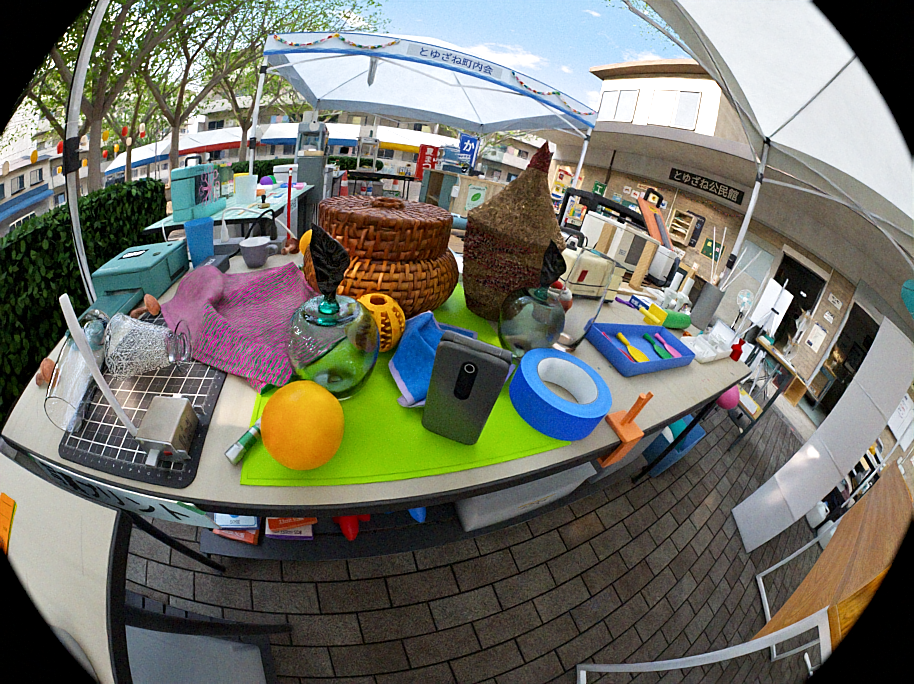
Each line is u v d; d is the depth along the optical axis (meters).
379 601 0.524
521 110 2.913
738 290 3.283
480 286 0.407
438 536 0.637
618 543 0.745
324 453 0.171
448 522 0.678
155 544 0.366
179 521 0.141
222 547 0.425
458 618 0.517
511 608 0.554
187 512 0.133
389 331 0.299
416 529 0.643
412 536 0.624
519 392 0.289
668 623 0.423
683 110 4.195
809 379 1.905
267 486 0.167
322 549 0.531
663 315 0.590
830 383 1.782
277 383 0.238
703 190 3.700
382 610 0.503
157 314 0.274
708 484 0.977
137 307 0.274
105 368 0.168
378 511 0.192
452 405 0.222
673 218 4.419
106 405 0.139
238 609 0.360
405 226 0.315
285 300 0.374
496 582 0.626
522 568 0.670
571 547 0.738
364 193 4.308
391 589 0.563
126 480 0.106
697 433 1.093
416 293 0.353
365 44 1.227
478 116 3.995
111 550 0.054
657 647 0.352
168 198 4.510
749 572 0.475
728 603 0.391
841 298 1.289
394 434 0.240
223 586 0.393
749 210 0.945
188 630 0.094
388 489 0.196
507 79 1.653
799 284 3.528
